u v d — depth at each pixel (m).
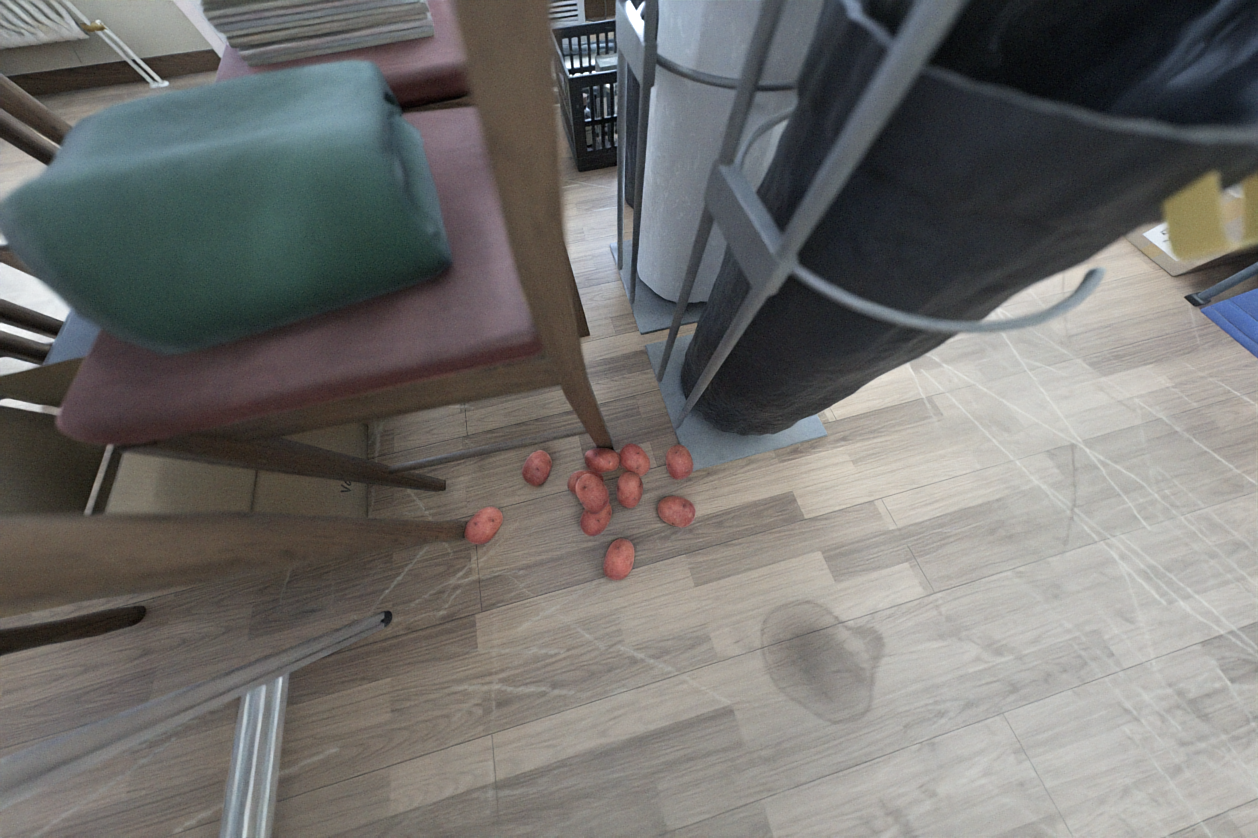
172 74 1.315
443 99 0.419
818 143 0.231
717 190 0.293
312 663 0.542
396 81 0.384
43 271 0.171
